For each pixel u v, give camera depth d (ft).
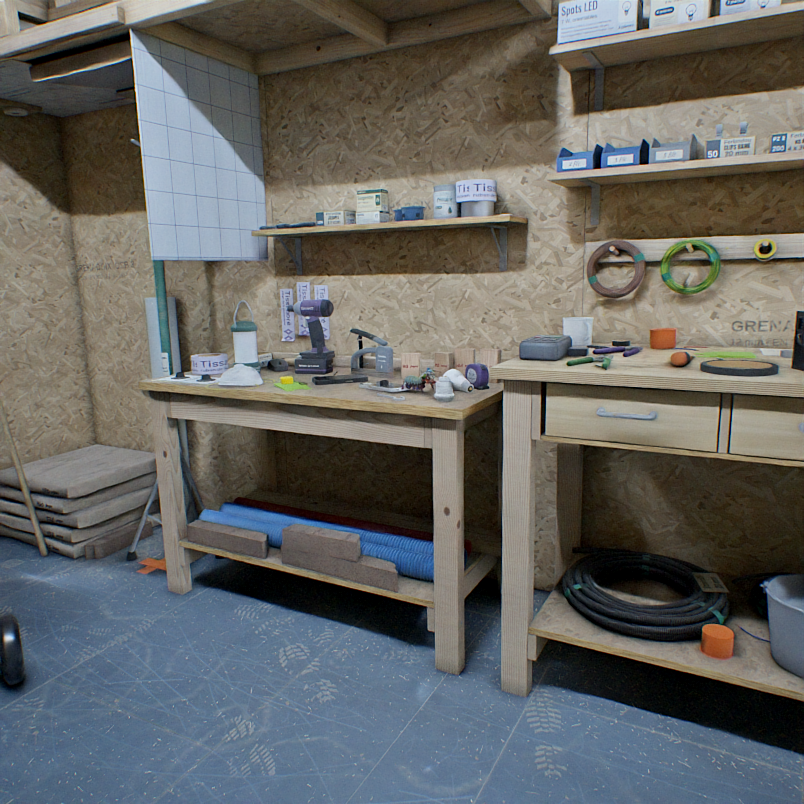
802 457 4.287
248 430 9.098
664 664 4.976
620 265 6.398
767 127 5.632
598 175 5.730
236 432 9.212
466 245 7.110
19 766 4.931
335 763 4.892
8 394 9.410
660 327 6.327
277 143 8.026
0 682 5.965
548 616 5.624
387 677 5.913
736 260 5.921
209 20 6.708
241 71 7.648
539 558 7.362
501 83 6.626
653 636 5.214
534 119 6.536
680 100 5.905
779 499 6.104
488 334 7.173
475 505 7.626
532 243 6.767
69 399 10.251
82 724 5.380
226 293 8.842
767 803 4.444
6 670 5.679
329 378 6.770
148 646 6.492
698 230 6.023
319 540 6.456
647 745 5.006
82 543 8.583
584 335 6.296
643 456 6.621
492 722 5.297
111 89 8.343
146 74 6.510
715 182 5.890
